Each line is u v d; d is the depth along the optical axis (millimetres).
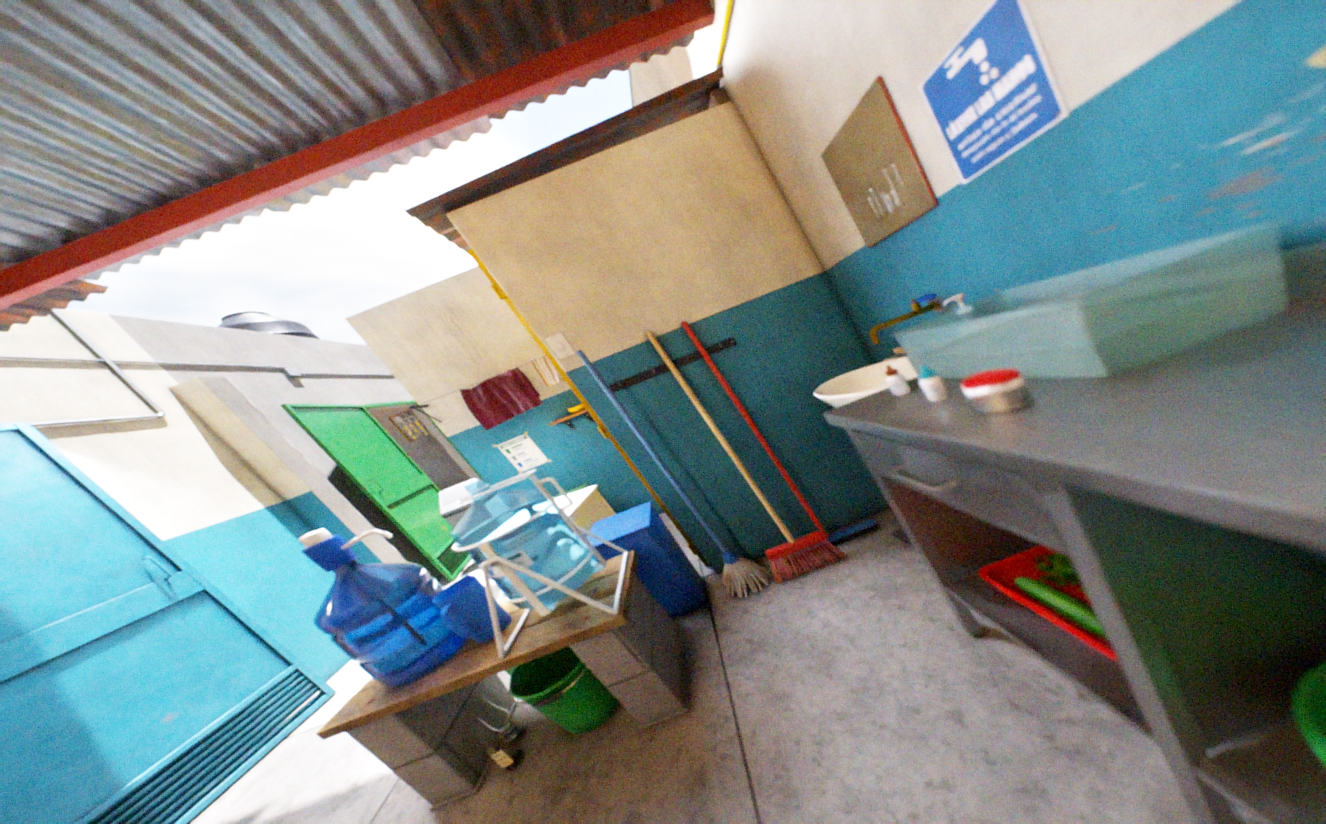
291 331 4035
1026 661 835
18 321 1277
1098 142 560
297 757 1502
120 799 1281
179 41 796
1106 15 483
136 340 2251
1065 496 387
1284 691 487
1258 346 396
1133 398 390
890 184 911
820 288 1411
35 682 1270
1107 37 493
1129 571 412
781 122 1122
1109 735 668
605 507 2003
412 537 2823
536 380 2389
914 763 734
